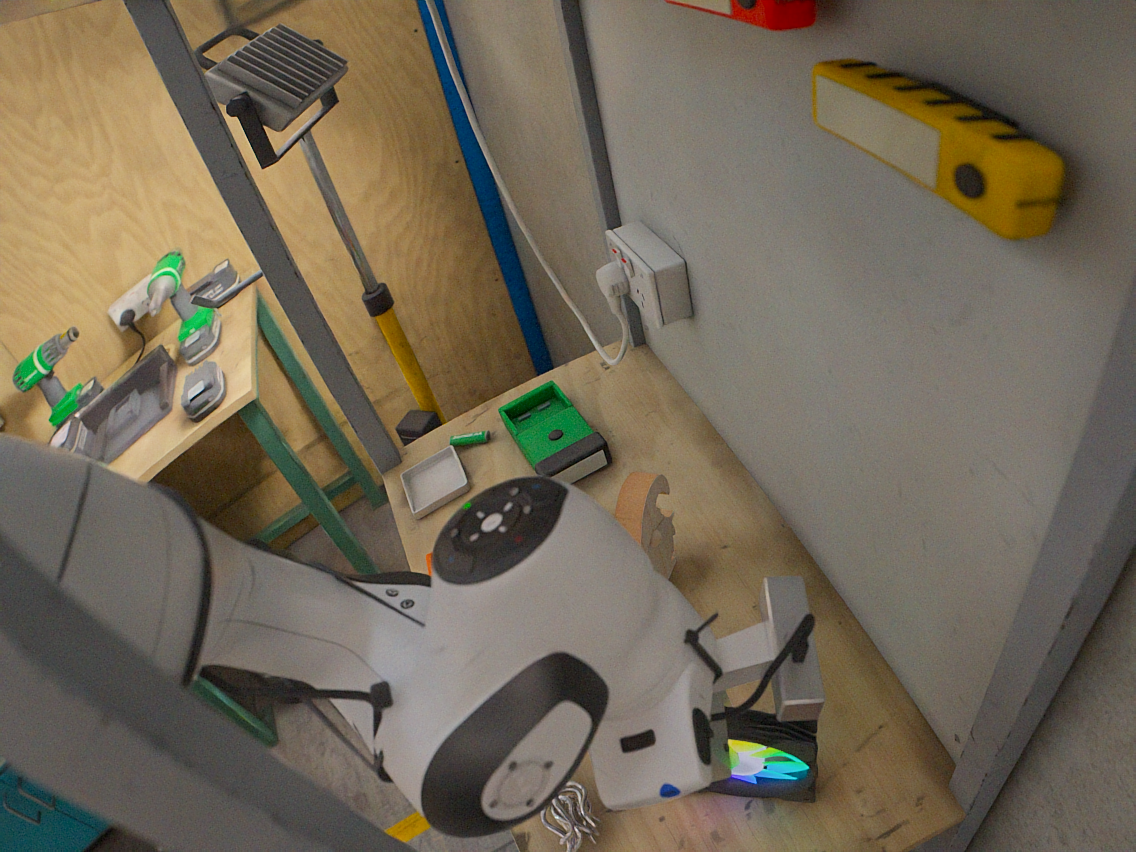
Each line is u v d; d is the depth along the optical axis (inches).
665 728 18.08
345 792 65.85
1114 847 21.98
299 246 43.60
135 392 35.33
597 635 15.26
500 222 53.99
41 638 4.00
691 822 27.29
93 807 5.50
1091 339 10.58
